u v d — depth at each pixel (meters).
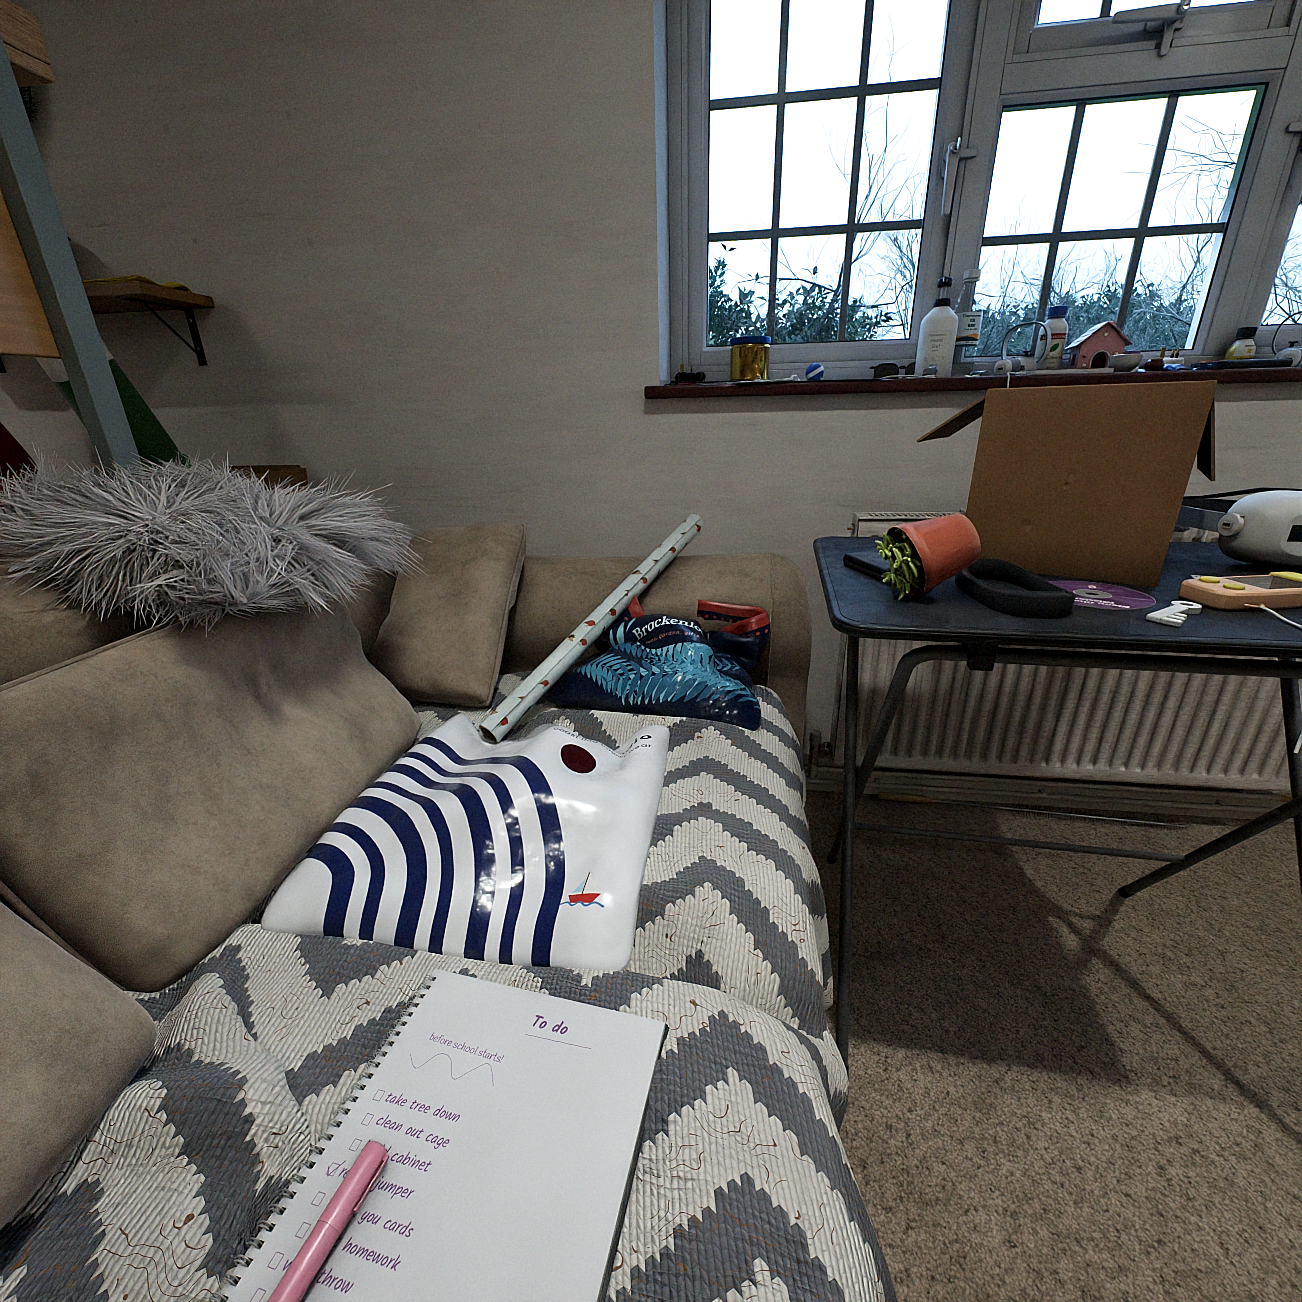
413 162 1.206
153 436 1.332
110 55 1.214
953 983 1.052
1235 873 1.282
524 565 1.269
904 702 1.361
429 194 1.223
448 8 1.106
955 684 1.327
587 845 0.667
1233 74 1.125
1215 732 1.282
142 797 0.586
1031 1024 0.979
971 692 1.329
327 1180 0.399
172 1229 0.379
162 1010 0.531
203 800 0.636
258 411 1.447
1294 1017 0.981
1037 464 0.769
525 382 1.332
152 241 1.337
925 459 1.271
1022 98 1.183
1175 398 0.673
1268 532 0.762
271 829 0.671
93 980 0.451
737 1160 0.415
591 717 0.984
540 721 0.999
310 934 0.606
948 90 1.199
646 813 0.714
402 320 1.321
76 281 0.780
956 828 1.438
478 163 1.190
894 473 1.290
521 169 1.183
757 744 0.936
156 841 0.586
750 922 0.622
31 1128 0.369
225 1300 0.349
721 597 1.164
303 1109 0.446
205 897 0.597
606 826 0.678
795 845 0.741
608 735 0.964
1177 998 1.016
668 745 0.902
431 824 0.680
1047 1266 0.704
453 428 1.393
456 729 0.930
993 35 1.150
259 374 1.413
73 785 0.537
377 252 1.278
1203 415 0.664
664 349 1.346
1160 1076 0.900
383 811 0.719
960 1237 0.730
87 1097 0.404
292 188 1.256
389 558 0.863
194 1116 0.422
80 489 0.676
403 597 1.108
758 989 0.585
